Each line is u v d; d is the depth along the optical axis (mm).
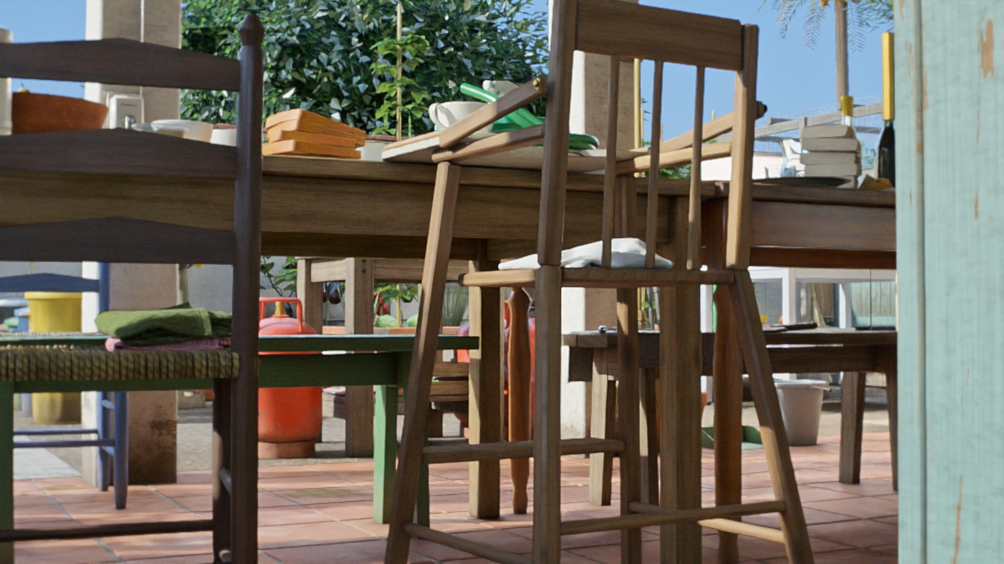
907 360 666
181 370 1593
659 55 1764
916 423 659
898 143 674
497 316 3142
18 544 2731
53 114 1978
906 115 669
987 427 616
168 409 3773
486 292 3130
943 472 640
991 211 616
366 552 2662
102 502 3360
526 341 3193
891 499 3416
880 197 2587
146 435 3740
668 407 2401
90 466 3737
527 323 3202
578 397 4461
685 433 2384
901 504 668
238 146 1617
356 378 2906
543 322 1674
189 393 7078
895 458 3583
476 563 2543
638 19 1747
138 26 3761
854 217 2604
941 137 645
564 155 1693
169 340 1697
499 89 2683
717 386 2441
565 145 1693
